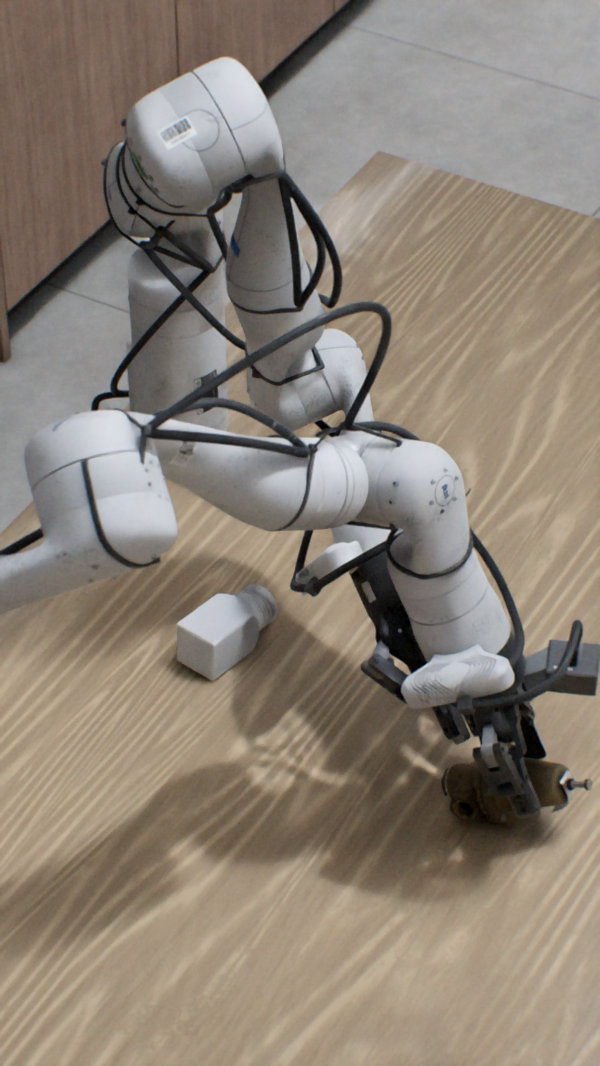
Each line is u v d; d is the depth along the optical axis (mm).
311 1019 2215
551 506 2687
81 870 2335
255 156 2161
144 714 2475
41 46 3969
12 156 3998
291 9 4623
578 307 2929
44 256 4172
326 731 2458
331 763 2428
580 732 2456
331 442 2104
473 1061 2183
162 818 2380
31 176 4063
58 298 4296
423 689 2214
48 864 2341
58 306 4280
